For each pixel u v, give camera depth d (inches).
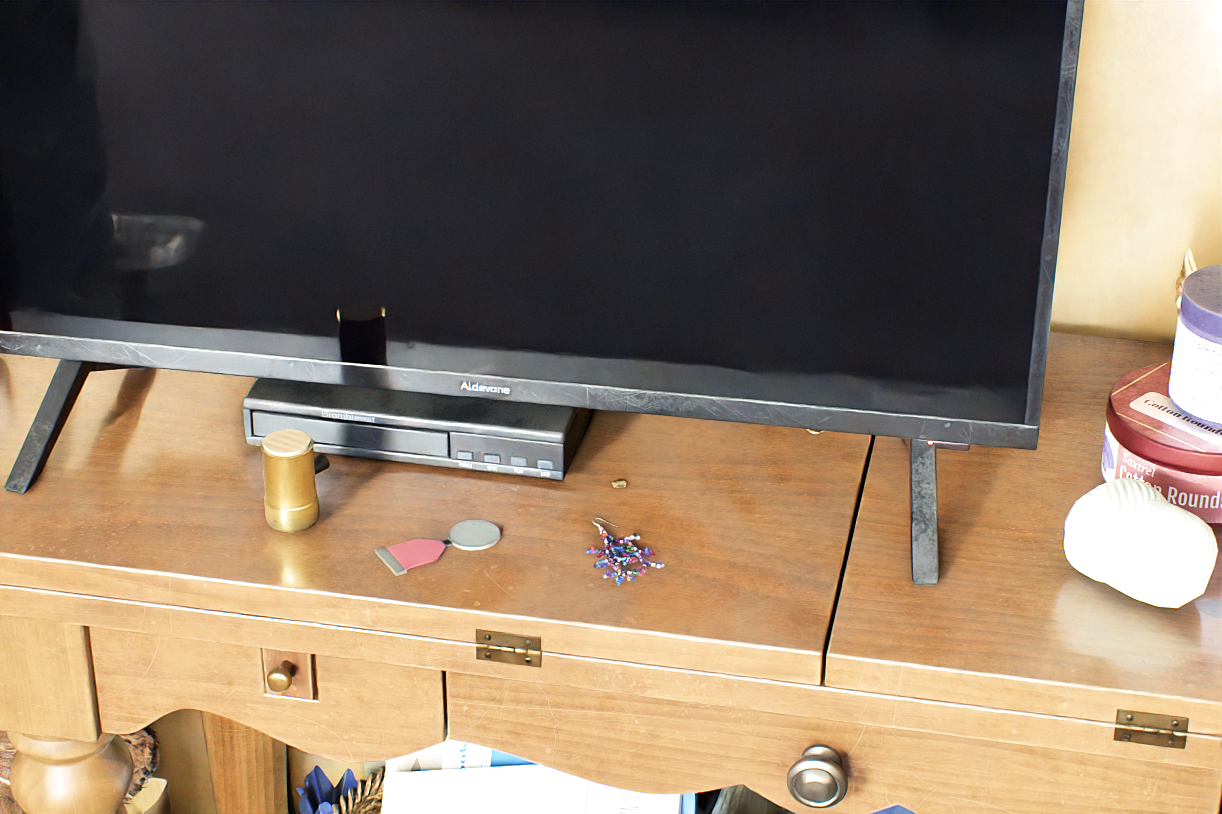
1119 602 61.14
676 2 58.91
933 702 59.31
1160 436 63.59
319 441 66.61
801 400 63.72
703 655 59.98
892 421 63.50
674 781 63.31
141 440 67.63
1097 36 69.37
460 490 65.48
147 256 65.04
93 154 63.80
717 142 60.53
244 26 61.23
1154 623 60.37
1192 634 59.99
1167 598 60.20
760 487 65.67
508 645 60.96
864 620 60.42
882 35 58.41
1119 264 72.66
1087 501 61.20
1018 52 58.03
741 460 66.85
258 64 61.68
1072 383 70.54
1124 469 64.59
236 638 62.66
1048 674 58.56
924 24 58.10
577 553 62.91
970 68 58.44
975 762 61.09
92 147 63.70
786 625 60.23
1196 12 68.46
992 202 60.04
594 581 61.83
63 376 66.90
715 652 59.86
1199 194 71.08
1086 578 62.04
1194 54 69.06
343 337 65.22
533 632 60.67
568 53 60.05
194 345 66.17
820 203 60.86
